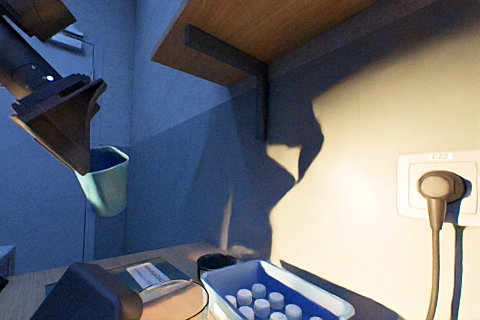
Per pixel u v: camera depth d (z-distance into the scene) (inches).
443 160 9.20
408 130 10.66
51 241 57.76
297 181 15.92
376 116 11.84
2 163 52.10
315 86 15.02
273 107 18.22
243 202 20.97
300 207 15.61
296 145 16.13
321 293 11.79
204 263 16.97
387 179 11.30
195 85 31.01
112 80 66.66
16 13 8.98
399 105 11.00
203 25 14.30
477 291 8.63
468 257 8.86
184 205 32.42
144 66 57.53
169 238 36.98
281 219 17.01
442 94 9.71
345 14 12.96
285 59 17.36
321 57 14.73
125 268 17.20
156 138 45.74
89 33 62.95
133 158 64.20
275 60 18.26
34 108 8.64
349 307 10.41
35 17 9.32
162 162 41.79
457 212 8.81
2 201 52.10
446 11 9.71
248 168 20.57
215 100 26.19
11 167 53.06
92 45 63.54
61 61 59.08
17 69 9.27
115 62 67.18
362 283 12.06
